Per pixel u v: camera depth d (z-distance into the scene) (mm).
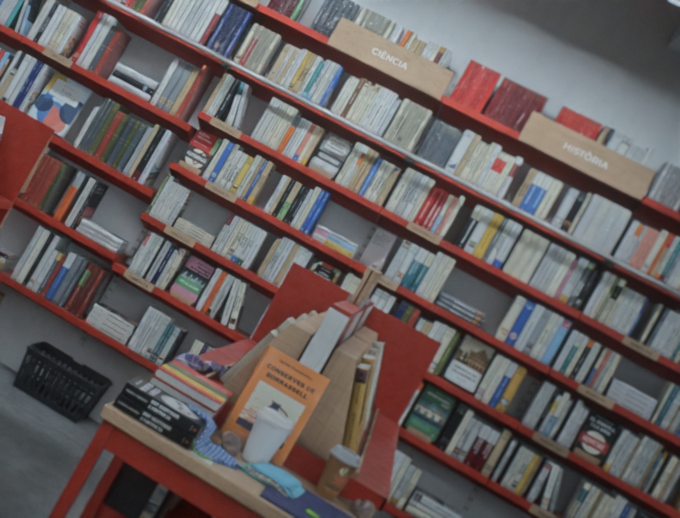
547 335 5886
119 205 6657
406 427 6059
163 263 6300
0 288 6718
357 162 6183
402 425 6052
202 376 3093
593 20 6314
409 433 5920
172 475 2674
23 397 6194
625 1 6297
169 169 6398
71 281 6383
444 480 6120
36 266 6432
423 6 6496
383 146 6150
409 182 6124
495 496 6062
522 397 6107
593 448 5791
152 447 2670
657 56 6225
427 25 6477
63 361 6538
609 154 5920
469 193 6291
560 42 6330
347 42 6251
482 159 6072
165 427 2701
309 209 6198
